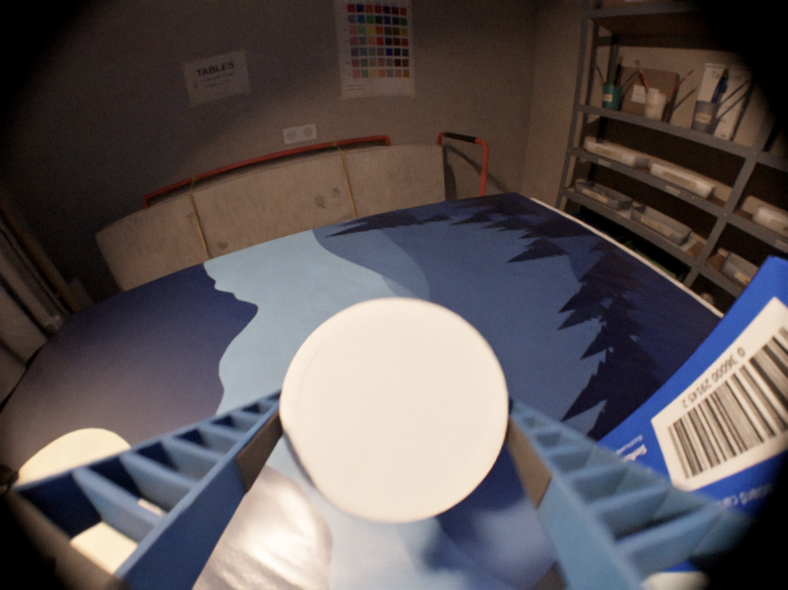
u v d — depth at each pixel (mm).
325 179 1169
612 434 168
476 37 1118
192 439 58
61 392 235
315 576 132
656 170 753
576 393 236
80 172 748
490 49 1187
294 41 881
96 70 557
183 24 631
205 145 1009
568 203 1586
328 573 135
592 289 365
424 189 1379
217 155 1065
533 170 1768
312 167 1119
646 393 216
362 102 1192
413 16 962
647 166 893
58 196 733
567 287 373
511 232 519
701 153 680
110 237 847
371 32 965
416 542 153
